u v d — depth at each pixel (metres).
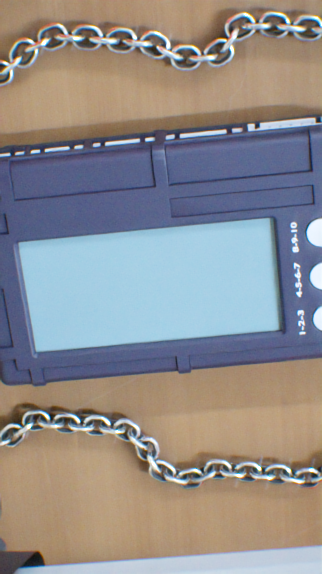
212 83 0.299
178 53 0.295
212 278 0.304
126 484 0.342
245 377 0.328
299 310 0.304
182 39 0.296
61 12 0.294
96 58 0.298
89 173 0.293
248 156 0.291
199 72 0.298
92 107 0.302
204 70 0.298
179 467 0.339
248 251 0.301
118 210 0.296
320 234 0.296
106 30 0.295
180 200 0.295
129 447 0.337
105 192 0.294
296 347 0.308
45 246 0.302
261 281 0.304
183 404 0.332
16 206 0.296
